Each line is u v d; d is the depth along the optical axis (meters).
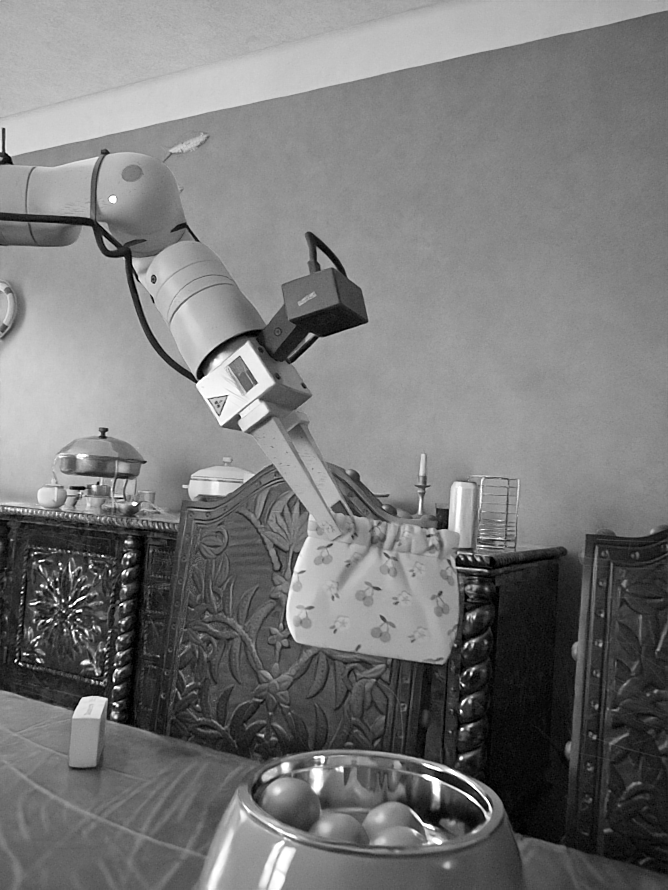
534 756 2.123
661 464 2.249
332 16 2.837
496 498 2.477
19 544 2.597
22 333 3.636
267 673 1.122
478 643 1.771
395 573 0.621
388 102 2.782
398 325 2.693
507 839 0.563
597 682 0.917
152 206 0.681
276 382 0.626
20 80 3.458
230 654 1.158
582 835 0.895
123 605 2.289
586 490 2.345
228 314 0.654
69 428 3.436
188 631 1.205
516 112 2.546
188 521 1.248
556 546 2.241
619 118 2.384
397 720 1.021
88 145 3.519
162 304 0.678
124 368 3.303
